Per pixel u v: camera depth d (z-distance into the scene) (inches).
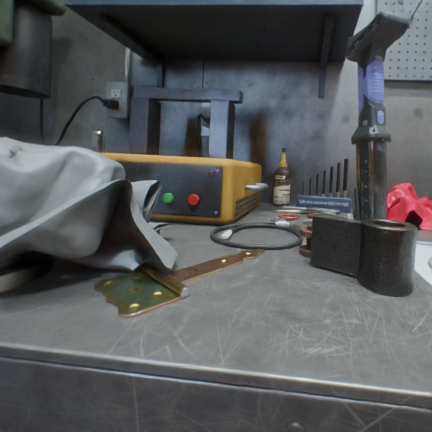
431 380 5.48
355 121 32.31
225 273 10.45
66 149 9.85
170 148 34.38
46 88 31.86
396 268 9.14
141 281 9.16
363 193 16.19
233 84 33.49
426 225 21.54
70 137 35.52
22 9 29.05
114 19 25.17
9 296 7.90
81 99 35.28
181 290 8.28
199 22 24.92
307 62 32.65
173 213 18.54
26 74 29.59
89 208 8.32
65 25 35.25
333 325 7.28
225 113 25.40
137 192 11.21
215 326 6.95
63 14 32.31
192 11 23.20
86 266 10.43
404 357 6.14
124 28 26.62
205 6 22.37
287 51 30.03
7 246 7.06
